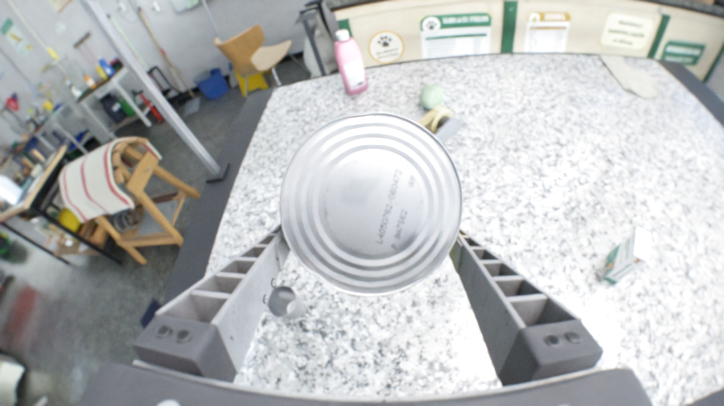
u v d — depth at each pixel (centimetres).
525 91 63.5
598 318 32.2
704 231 32.3
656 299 30.3
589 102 57.2
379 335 39.2
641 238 28.2
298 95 83.0
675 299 28.9
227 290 8.6
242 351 7.5
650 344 27.2
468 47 101.0
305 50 121.1
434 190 11.2
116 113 279.8
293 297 43.9
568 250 39.3
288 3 228.8
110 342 127.8
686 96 51.6
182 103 291.1
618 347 28.9
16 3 141.1
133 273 156.3
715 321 24.1
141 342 5.2
